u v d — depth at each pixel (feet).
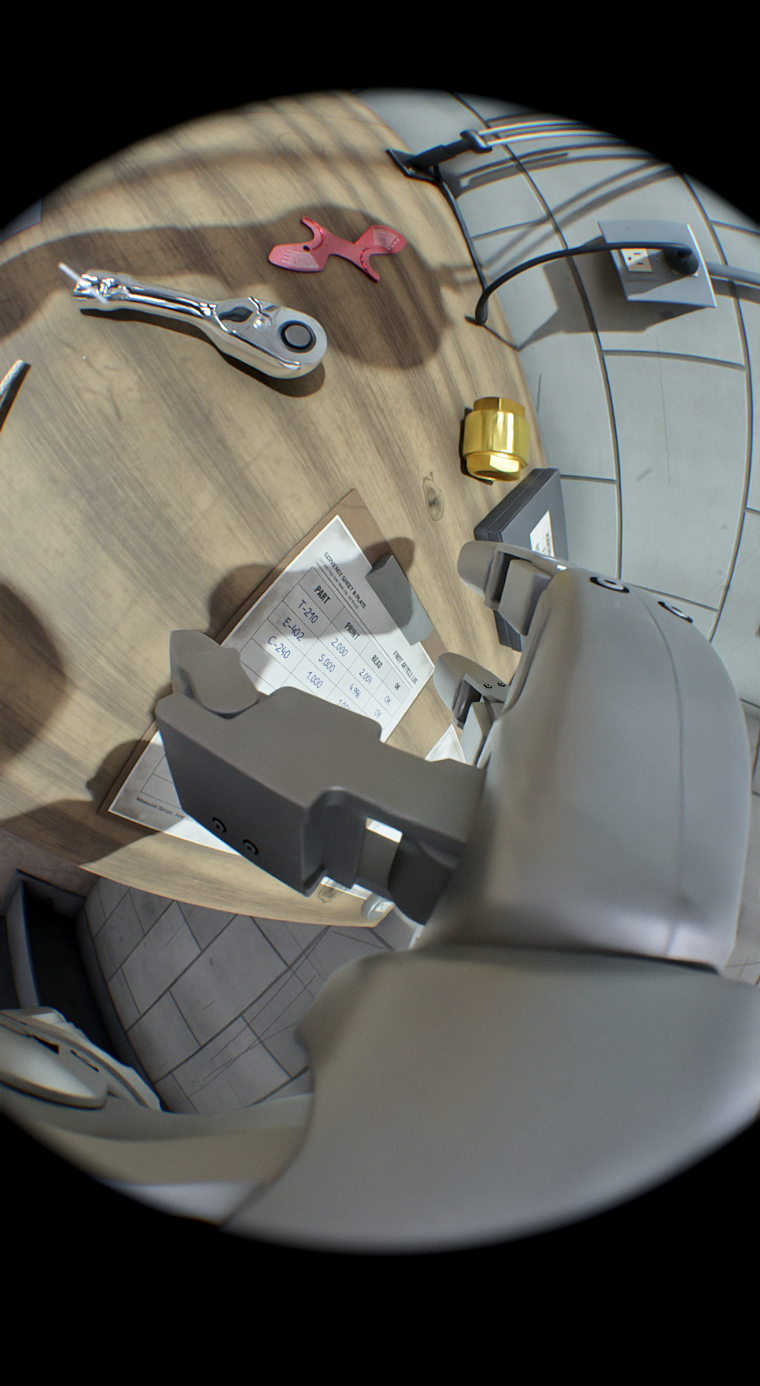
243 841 0.180
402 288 0.660
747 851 1.158
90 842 0.609
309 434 0.710
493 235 0.628
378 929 1.906
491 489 1.267
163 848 0.766
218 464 0.602
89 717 0.569
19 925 1.746
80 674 0.537
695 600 1.473
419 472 0.985
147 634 0.621
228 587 0.718
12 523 0.353
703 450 0.899
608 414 1.116
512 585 0.355
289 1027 1.566
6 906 1.985
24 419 0.286
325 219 0.397
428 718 1.446
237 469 0.634
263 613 0.786
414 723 1.385
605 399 1.065
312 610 0.879
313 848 0.167
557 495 1.430
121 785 0.643
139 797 0.679
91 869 0.615
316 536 0.815
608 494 1.451
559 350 1.004
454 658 0.556
